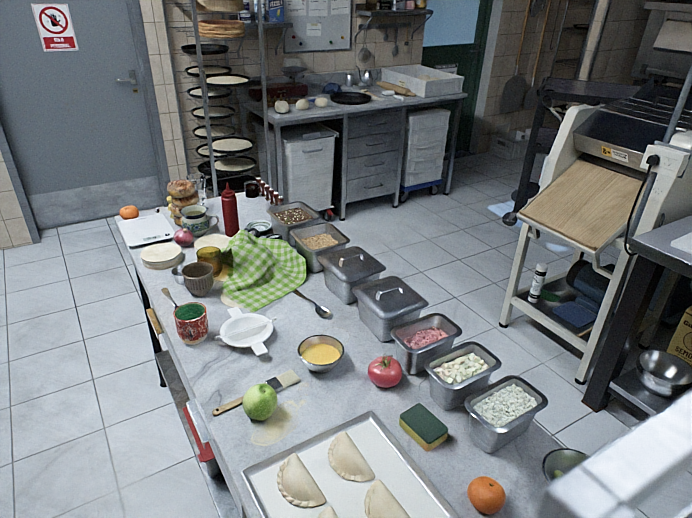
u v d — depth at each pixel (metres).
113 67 3.502
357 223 3.987
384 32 4.242
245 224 1.955
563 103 5.888
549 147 3.602
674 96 2.432
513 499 0.980
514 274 2.701
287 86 3.694
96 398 2.351
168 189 1.848
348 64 4.203
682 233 1.976
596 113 2.357
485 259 3.552
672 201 2.065
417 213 4.177
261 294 1.544
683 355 2.328
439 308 3.031
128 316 2.884
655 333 2.883
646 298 2.034
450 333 1.294
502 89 5.268
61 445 2.124
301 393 1.201
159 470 2.031
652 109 2.446
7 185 3.322
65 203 3.743
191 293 1.545
